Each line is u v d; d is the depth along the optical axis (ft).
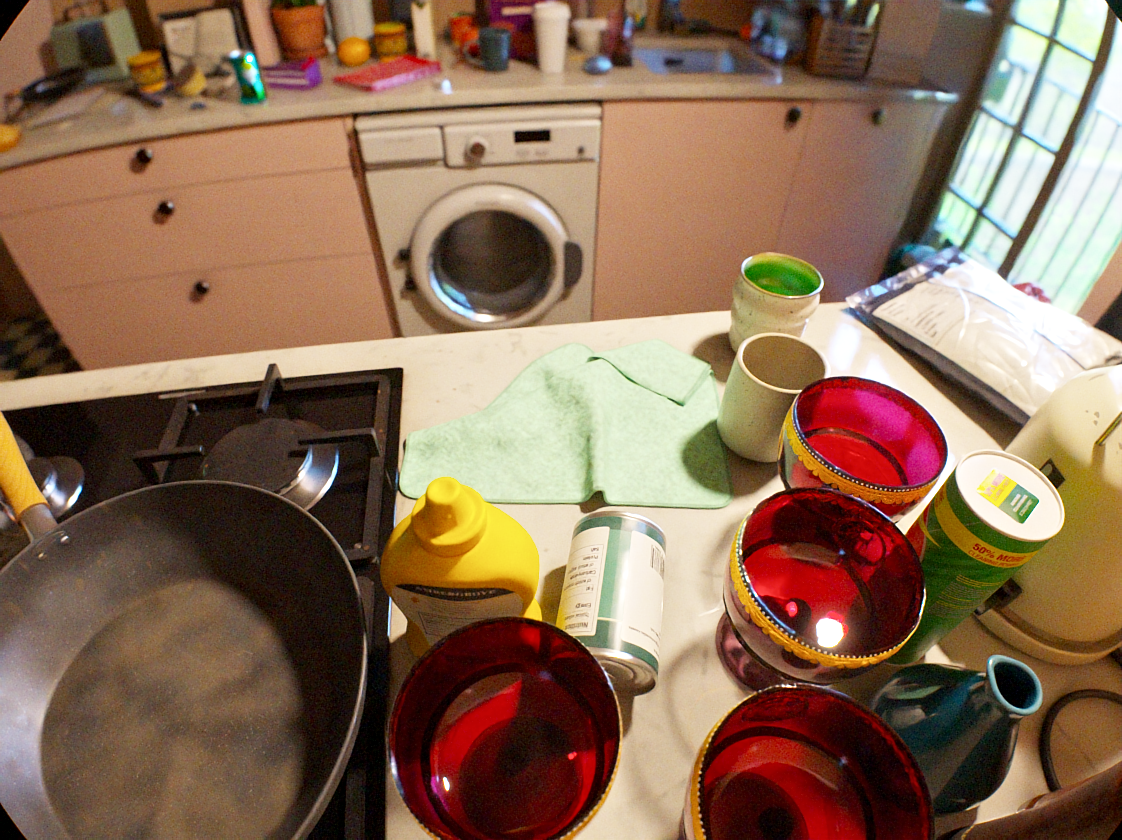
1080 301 6.559
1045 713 1.282
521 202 4.908
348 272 5.424
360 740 1.212
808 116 4.968
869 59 5.069
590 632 1.212
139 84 4.471
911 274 2.420
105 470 1.746
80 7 4.949
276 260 5.211
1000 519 1.002
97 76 5.086
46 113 4.443
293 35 4.945
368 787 1.174
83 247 4.747
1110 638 1.350
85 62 4.987
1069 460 1.170
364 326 5.888
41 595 1.156
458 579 1.019
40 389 2.042
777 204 5.580
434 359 2.170
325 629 1.235
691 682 1.369
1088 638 1.304
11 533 1.559
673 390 2.016
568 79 4.608
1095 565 1.160
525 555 1.102
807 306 1.928
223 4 4.999
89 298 5.109
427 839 1.130
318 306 5.635
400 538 1.081
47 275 4.851
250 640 1.236
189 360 2.157
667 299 6.222
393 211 4.945
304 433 1.768
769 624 1.045
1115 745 1.202
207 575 1.333
